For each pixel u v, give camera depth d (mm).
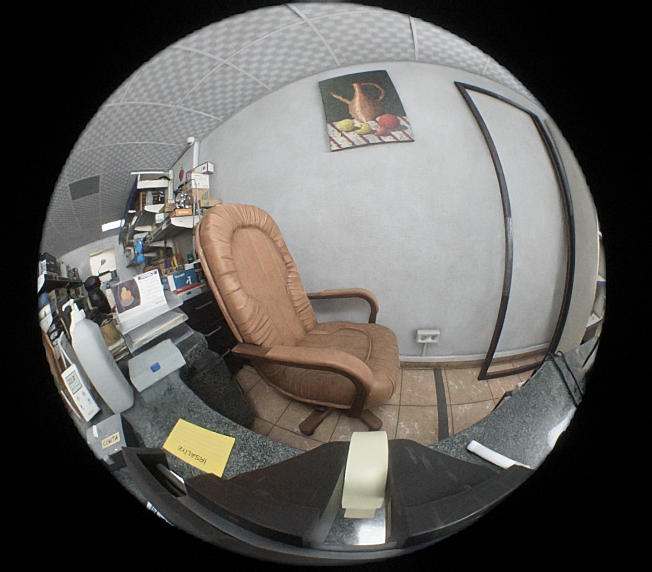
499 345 788
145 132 544
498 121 320
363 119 716
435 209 780
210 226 554
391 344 766
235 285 596
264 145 1007
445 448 115
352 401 528
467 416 563
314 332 985
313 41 273
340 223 1015
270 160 1034
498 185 546
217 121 996
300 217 1096
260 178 1107
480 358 858
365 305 1117
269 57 385
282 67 524
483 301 794
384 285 1031
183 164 1318
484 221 669
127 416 119
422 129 628
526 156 316
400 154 746
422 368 1069
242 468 123
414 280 950
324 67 571
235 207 697
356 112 708
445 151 629
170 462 86
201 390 524
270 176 1075
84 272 1432
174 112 563
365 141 771
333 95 693
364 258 1028
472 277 795
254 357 560
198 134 1068
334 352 496
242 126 1002
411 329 1043
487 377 725
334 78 621
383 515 51
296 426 785
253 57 343
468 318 864
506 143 378
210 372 586
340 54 415
